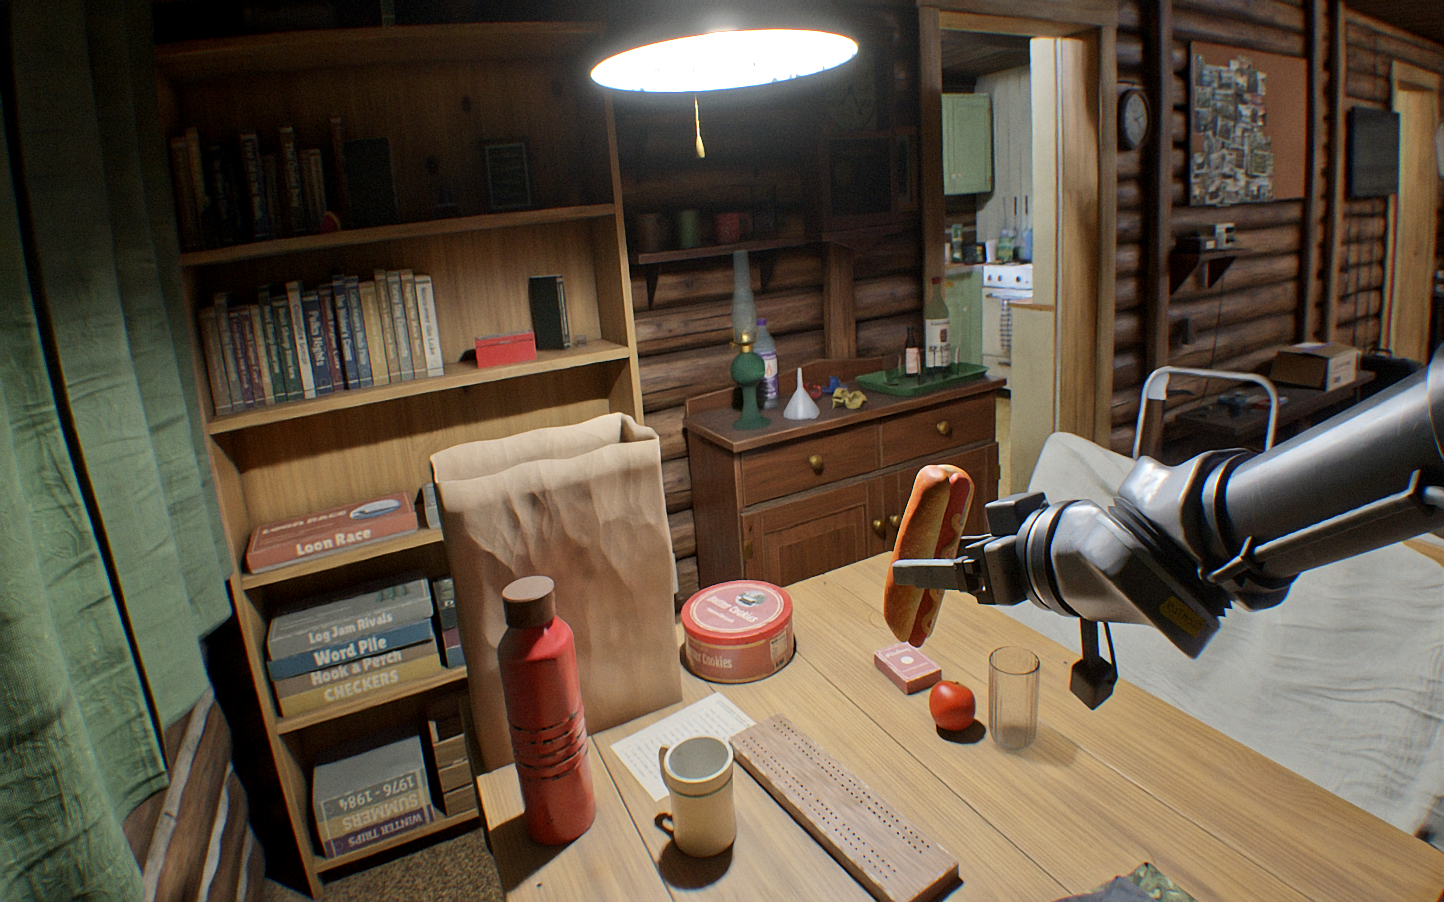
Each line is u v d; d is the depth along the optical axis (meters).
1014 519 0.540
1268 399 3.540
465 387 2.074
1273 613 1.224
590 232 2.159
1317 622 1.145
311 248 1.707
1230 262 3.467
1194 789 0.860
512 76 1.995
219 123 1.695
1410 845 0.712
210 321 1.618
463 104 1.951
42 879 0.594
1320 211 4.089
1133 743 0.953
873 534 2.314
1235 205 3.685
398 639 1.860
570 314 2.175
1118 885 0.702
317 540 1.743
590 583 1.049
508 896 0.821
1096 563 0.429
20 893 0.570
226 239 1.596
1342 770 1.067
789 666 1.211
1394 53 4.375
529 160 1.926
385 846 1.911
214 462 1.594
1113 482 1.512
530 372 1.893
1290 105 3.743
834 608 1.375
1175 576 0.401
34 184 0.834
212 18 1.677
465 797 1.999
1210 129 3.424
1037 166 3.551
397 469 2.025
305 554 1.734
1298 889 0.701
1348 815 0.774
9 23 0.708
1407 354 5.204
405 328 1.814
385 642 1.847
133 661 0.835
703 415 2.346
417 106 1.900
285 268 1.820
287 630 1.772
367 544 1.806
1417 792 0.939
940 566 0.586
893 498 2.327
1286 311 4.140
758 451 2.094
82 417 0.901
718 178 2.347
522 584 0.873
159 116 1.341
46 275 0.852
